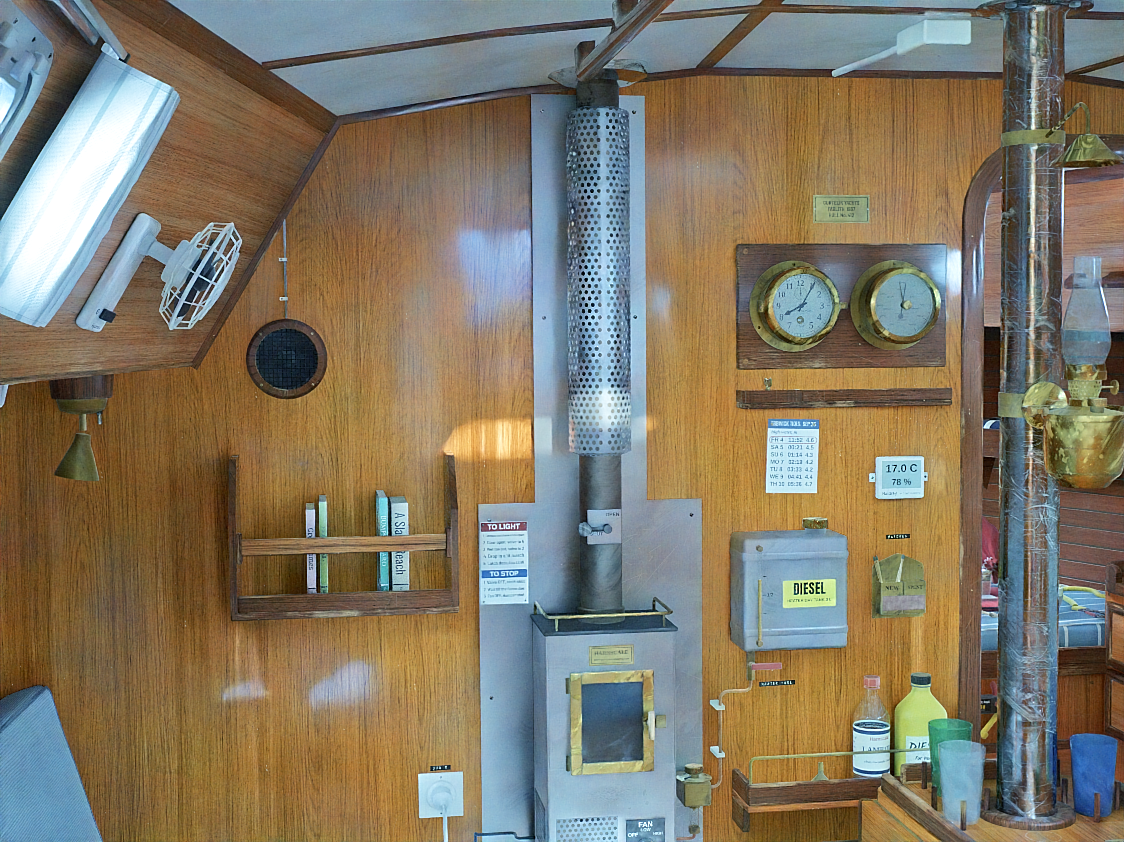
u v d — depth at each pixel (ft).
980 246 9.732
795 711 9.759
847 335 9.612
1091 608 14.110
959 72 9.650
